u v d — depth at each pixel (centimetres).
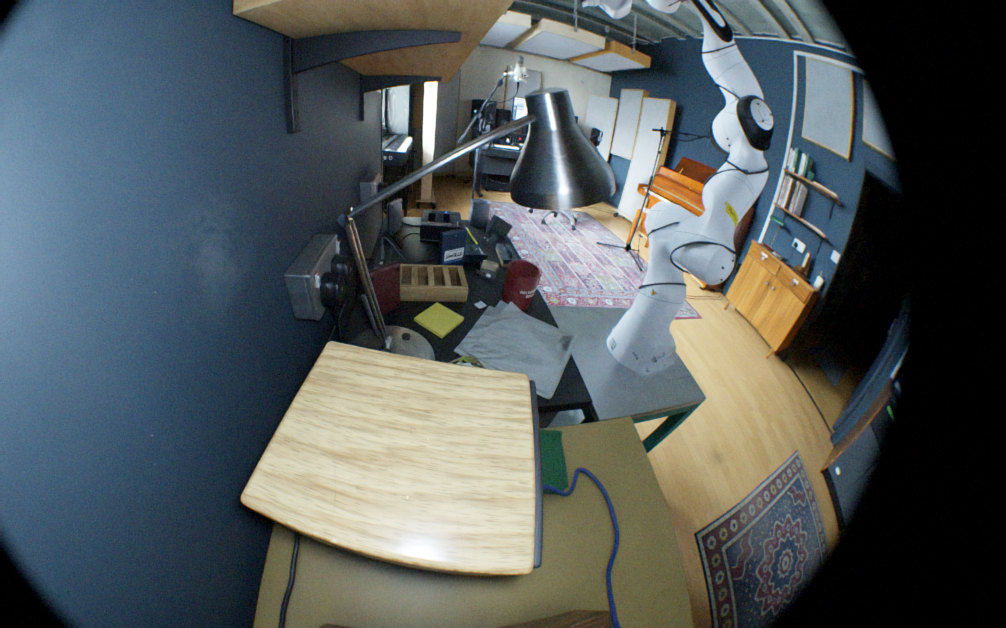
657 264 48.7
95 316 10.0
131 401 12.2
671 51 216.3
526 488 13.5
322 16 20.5
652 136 283.0
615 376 55.3
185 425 17.5
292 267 39.7
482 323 59.5
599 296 199.7
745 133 26.7
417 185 446.1
